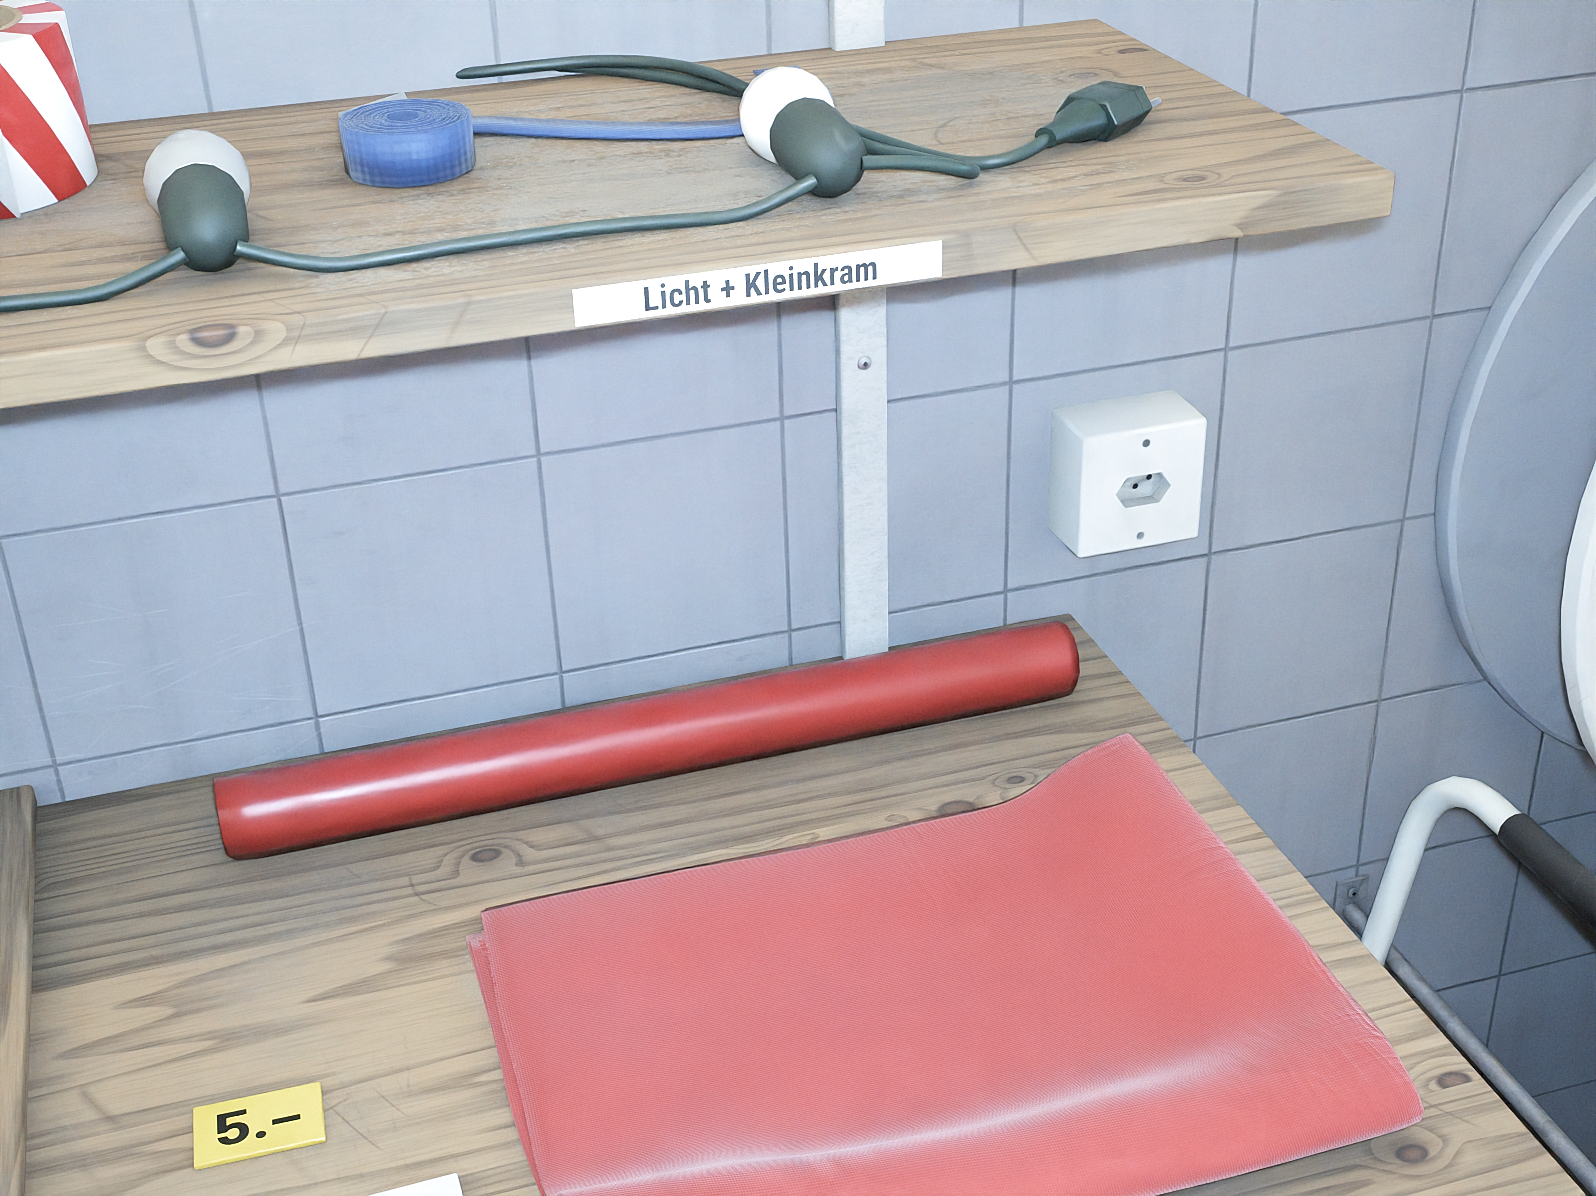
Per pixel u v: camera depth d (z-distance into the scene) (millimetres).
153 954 1077
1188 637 1415
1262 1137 887
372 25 1055
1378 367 1356
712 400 1215
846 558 1283
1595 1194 1326
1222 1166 881
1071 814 1120
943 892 1086
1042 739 1235
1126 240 883
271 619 1194
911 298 1225
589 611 1257
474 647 1244
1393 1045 991
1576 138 1319
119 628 1167
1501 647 1477
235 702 1212
